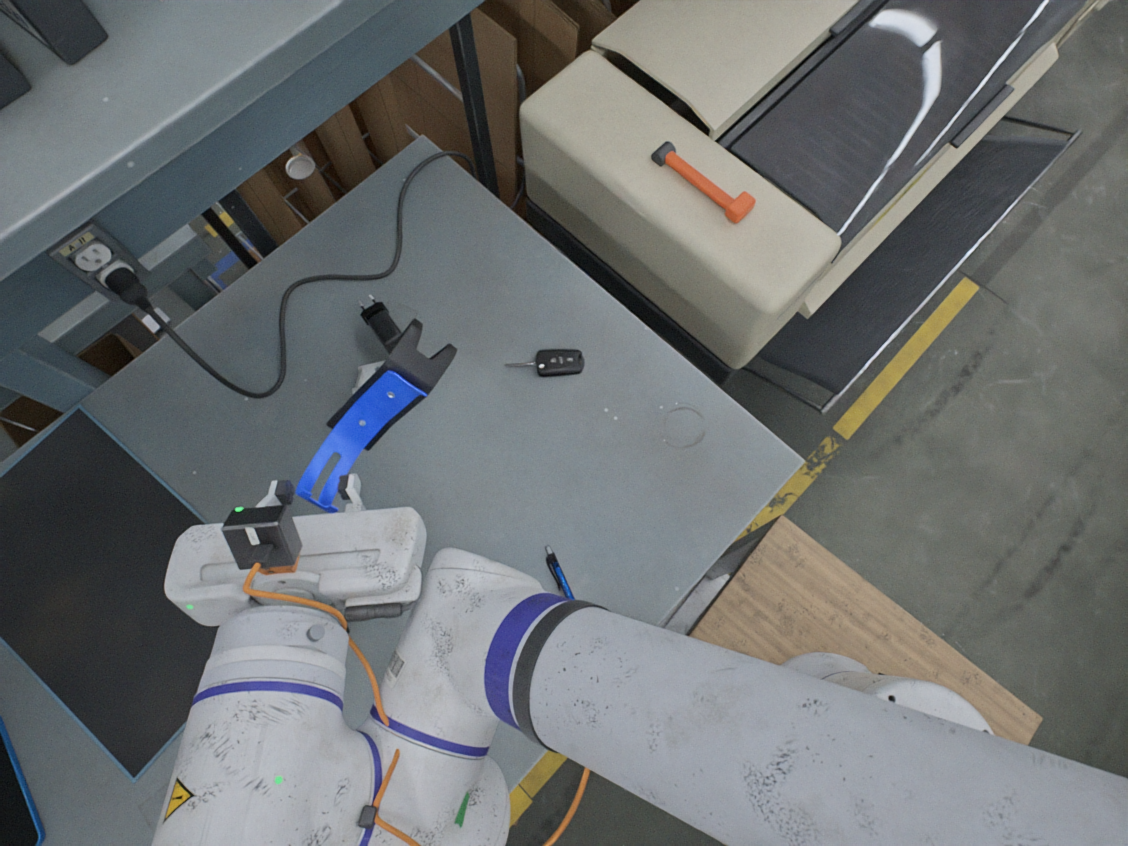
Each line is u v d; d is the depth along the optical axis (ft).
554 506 2.822
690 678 1.244
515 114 4.815
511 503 2.826
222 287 6.458
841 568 3.315
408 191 3.305
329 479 2.169
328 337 3.063
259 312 3.102
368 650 2.647
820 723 1.079
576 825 5.061
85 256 2.341
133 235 2.603
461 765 1.652
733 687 1.195
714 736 1.148
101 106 1.429
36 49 1.475
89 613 2.679
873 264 4.719
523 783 5.145
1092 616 5.527
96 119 1.418
